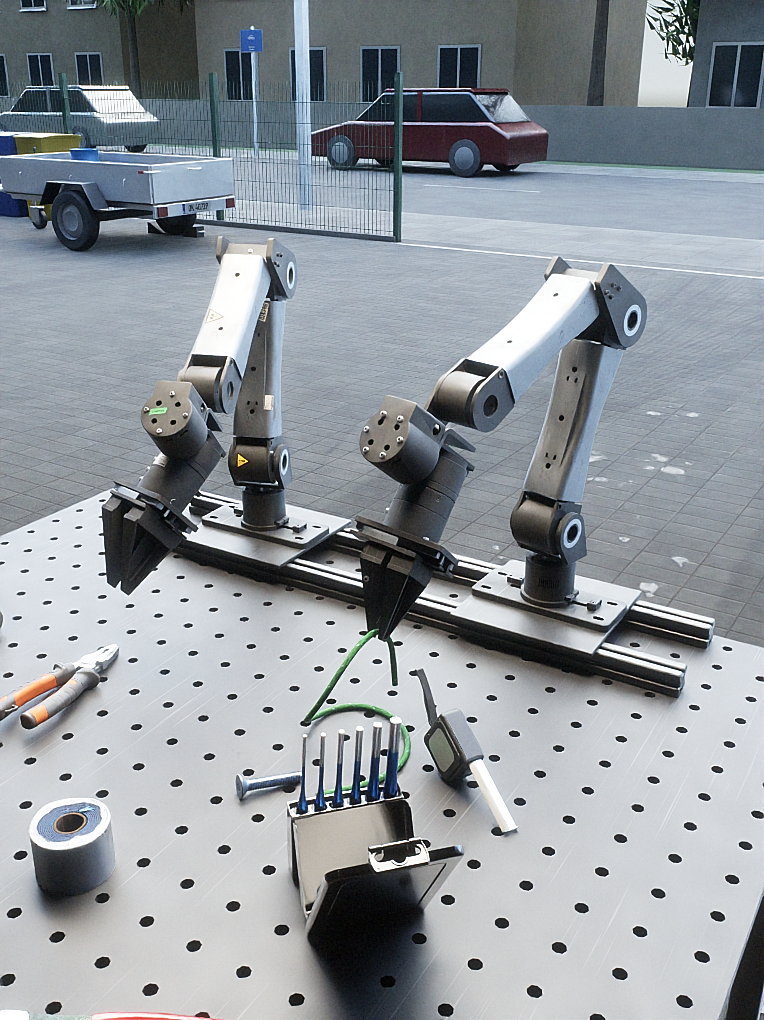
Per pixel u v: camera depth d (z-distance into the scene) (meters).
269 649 1.280
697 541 3.554
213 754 1.080
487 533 3.607
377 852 0.731
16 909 0.878
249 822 0.980
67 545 1.565
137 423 4.755
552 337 1.116
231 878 0.910
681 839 0.961
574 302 1.132
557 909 0.878
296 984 0.803
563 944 0.843
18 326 6.640
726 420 4.847
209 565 1.503
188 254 9.492
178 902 0.883
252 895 0.891
